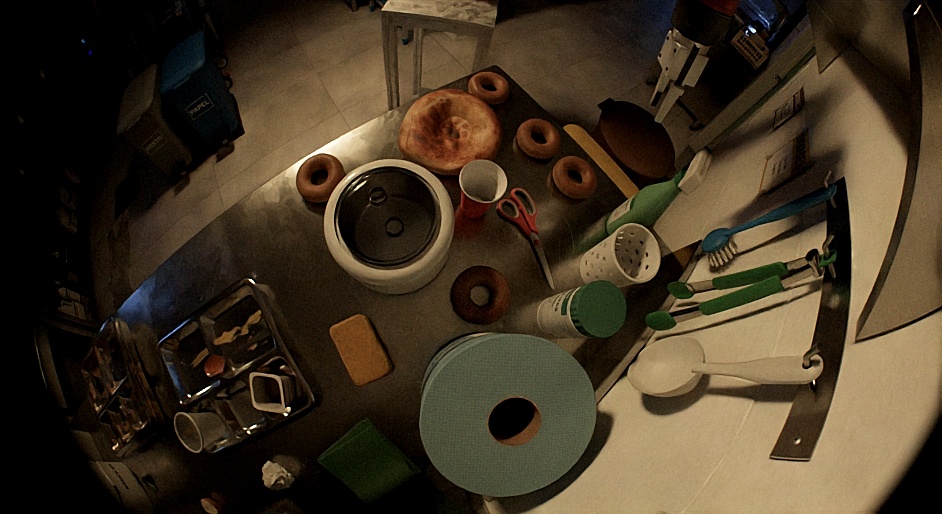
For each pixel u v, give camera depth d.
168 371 0.256
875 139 0.193
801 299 0.209
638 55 2.689
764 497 0.072
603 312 0.381
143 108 0.693
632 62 2.586
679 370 0.281
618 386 0.388
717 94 1.949
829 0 0.238
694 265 0.528
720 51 1.736
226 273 0.408
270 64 1.682
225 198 1.240
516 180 0.635
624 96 2.292
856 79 0.302
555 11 2.685
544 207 0.622
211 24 1.305
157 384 0.240
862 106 0.254
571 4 2.856
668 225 0.940
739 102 1.703
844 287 0.149
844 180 0.234
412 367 0.437
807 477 0.055
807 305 0.194
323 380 0.387
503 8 2.497
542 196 0.633
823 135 0.366
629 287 0.585
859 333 0.098
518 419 0.314
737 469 0.117
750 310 0.283
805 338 0.167
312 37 1.871
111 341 0.189
